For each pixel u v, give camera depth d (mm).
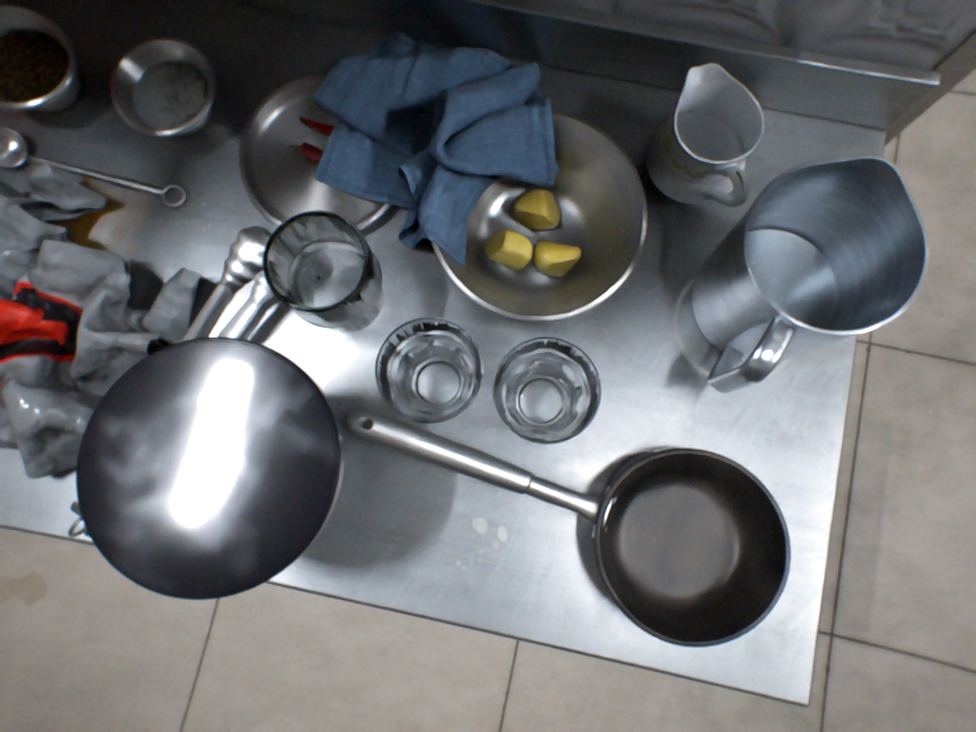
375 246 658
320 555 612
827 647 1403
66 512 619
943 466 1460
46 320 596
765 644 598
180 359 478
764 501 572
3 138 671
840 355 639
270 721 1385
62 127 679
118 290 603
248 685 1397
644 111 679
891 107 639
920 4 560
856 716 1383
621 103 681
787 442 626
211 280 653
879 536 1438
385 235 660
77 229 662
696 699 1388
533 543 613
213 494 463
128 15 698
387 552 612
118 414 472
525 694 1391
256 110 664
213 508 462
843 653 1401
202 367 477
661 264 654
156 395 474
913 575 1425
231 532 459
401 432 554
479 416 631
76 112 681
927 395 1485
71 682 1401
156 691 1396
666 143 598
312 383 476
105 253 613
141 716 1389
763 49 607
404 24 670
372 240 659
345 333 644
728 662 596
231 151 674
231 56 691
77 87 671
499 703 1388
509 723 1382
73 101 677
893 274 529
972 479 1456
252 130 664
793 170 504
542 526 615
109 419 472
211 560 456
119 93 639
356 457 626
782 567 560
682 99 592
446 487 621
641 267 653
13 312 581
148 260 657
